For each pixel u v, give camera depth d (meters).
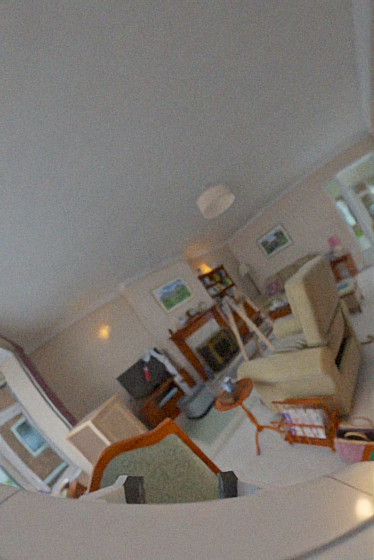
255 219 4.479
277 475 1.195
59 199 0.903
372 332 1.809
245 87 0.744
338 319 1.356
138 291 3.329
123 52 0.289
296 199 3.594
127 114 0.632
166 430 0.563
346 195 2.918
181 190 1.825
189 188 1.873
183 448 0.546
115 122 0.643
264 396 1.672
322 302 1.124
